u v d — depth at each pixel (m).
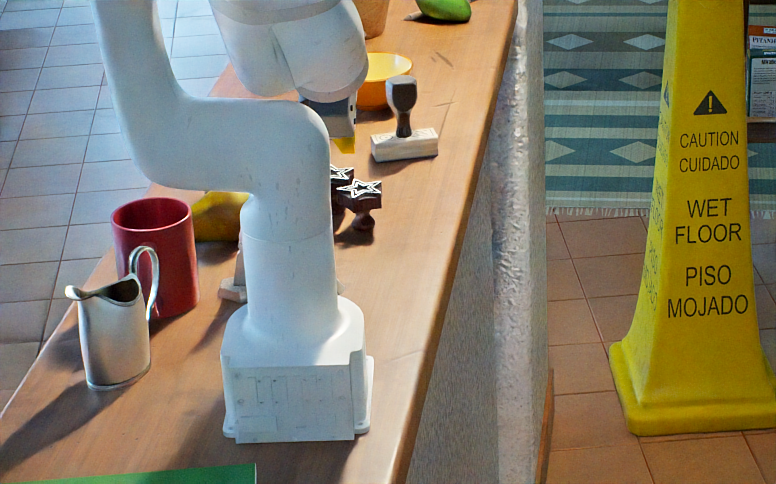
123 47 1.418
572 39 5.402
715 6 3.087
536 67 2.947
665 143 3.231
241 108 1.475
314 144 1.467
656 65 5.156
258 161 1.462
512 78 2.735
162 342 1.708
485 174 2.718
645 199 4.313
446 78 2.326
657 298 3.304
